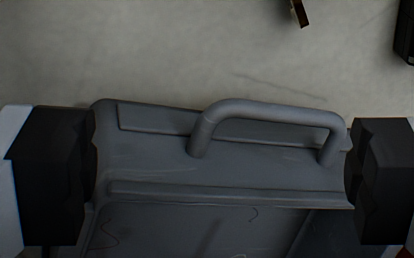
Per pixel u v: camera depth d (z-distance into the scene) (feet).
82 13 0.841
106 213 1.025
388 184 0.282
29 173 0.250
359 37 1.082
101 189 0.729
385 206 0.288
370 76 1.143
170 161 0.831
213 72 0.986
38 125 0.272
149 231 1.089
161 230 1.100
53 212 0.261
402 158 0.285
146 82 0.941
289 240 1.273
